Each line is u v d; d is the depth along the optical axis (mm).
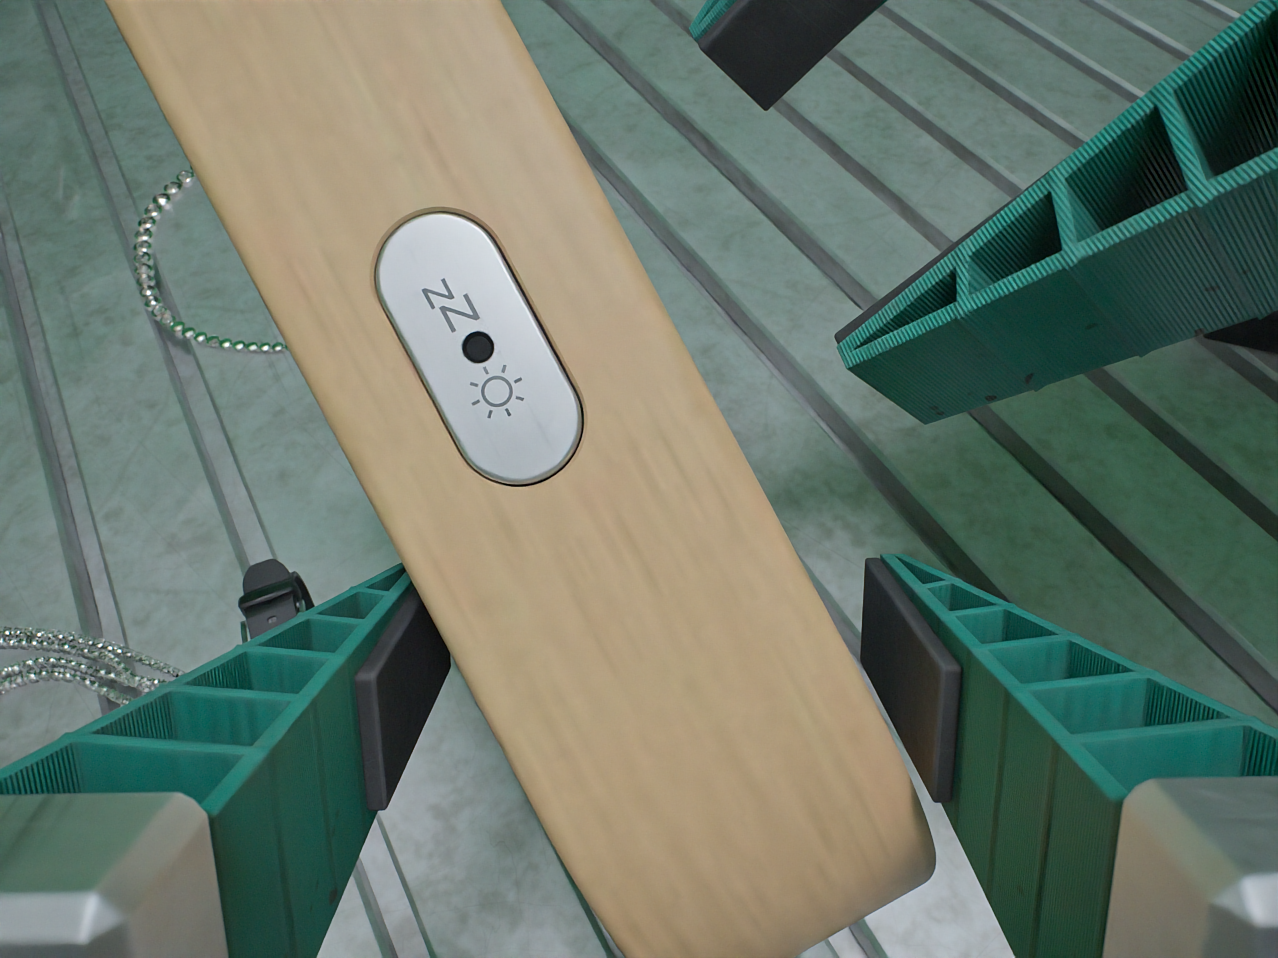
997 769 80
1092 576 270
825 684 93
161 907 51
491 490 92
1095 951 62
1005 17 458
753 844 95
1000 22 448
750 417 307
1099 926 62
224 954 58
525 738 92
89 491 294
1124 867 56
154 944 50
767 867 96
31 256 361
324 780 79
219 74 93
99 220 373
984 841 83
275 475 297
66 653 260
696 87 421
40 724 249
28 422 312
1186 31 440
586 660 92
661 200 374
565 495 93
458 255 92
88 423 311
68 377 323
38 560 280
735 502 93
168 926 52
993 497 286
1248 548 274
